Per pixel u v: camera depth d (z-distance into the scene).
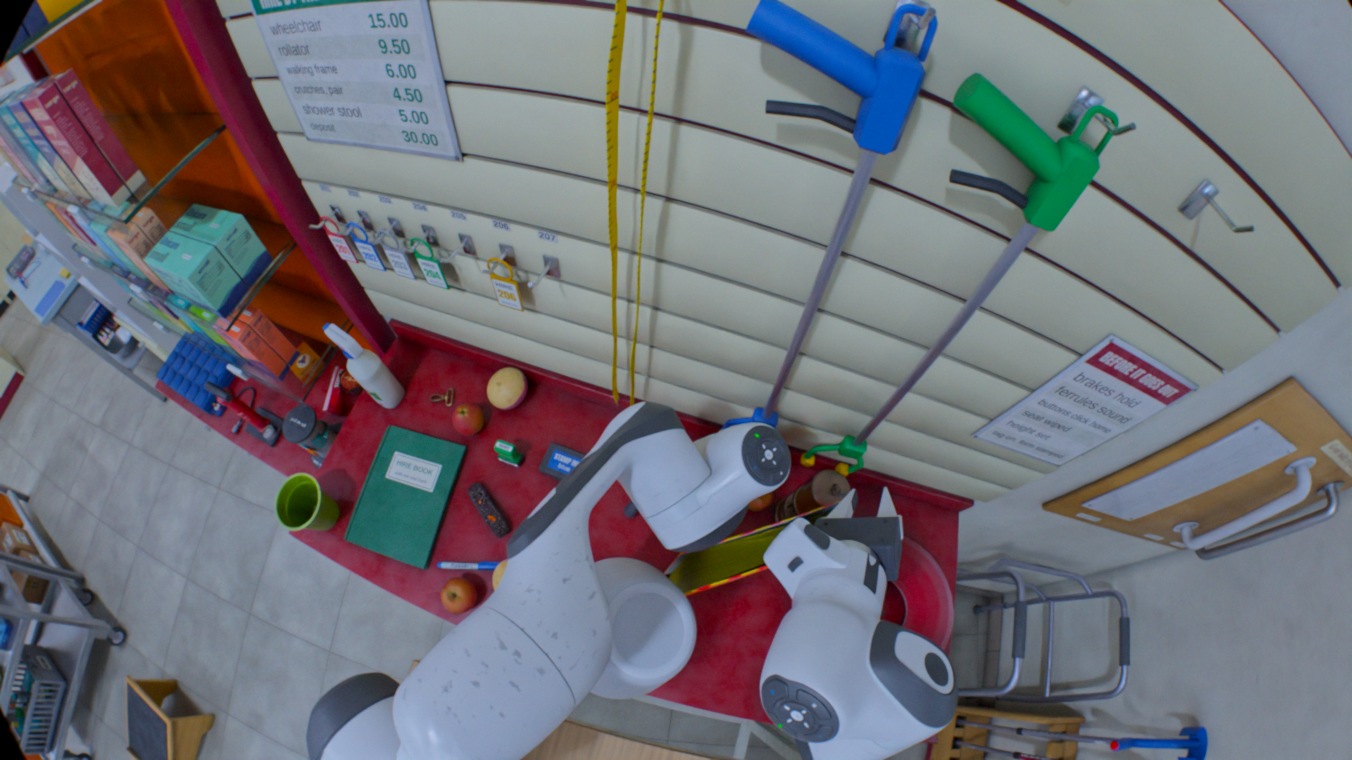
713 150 0.418
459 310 0.814
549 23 0.333
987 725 1.253
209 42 0.333
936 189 0.379
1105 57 0.224
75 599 0.841
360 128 0.468
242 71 0.407
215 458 1.508
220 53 0.358
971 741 1.343
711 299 0.609
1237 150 0.207
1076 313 0.429
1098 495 0.749
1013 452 0.706
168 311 0.745
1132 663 0.916
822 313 0.574
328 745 0.221
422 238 0.618
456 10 0.328
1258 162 0.200
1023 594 0.957
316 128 0.476
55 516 1.079
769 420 0.758
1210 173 0.236
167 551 1.250
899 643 0.322
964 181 0.325
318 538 0.764
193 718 0.899
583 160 0.464
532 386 1.010
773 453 0.491
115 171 0.322
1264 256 0.255
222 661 1.127
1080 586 1.263
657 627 0.498
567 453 0.929
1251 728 0.459
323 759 0.217
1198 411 0.484
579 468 0.421
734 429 0.517
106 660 0.909
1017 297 0.445
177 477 1.414
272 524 1.449
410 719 0.214
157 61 0.367
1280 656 0.470
